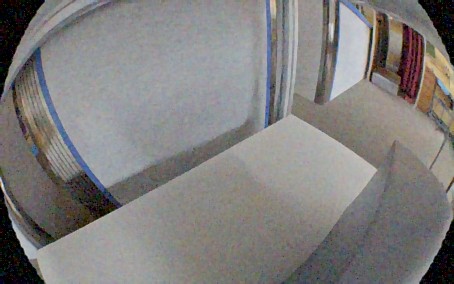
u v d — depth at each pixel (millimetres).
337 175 385
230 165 447
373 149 744
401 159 130
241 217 332
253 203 356
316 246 257
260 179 406
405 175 111
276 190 377
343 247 113
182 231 310
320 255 172
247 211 342
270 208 343
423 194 80
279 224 311
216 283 222
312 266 155
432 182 81
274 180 399
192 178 420
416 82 968
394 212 86
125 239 280
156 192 388
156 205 359
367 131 875
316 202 337
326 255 145
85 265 191
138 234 295
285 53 454
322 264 126
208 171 436
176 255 266
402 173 114
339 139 838
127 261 238
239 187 392
